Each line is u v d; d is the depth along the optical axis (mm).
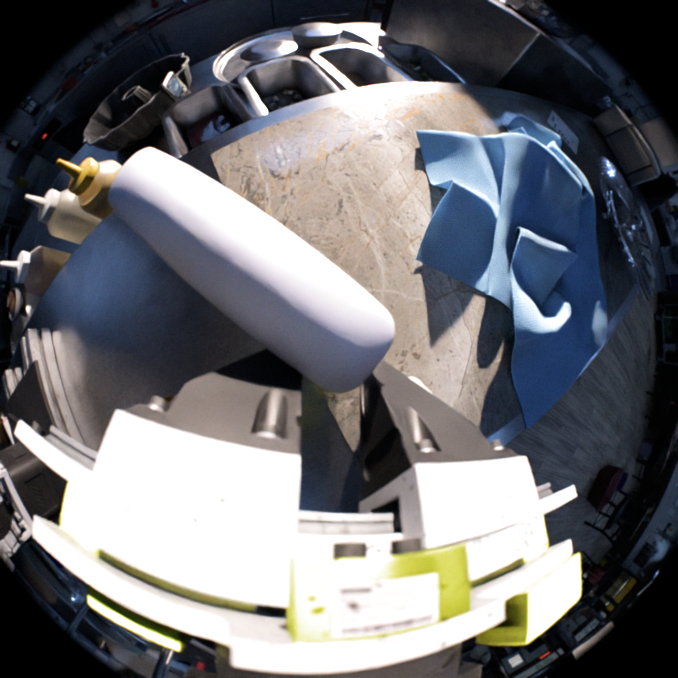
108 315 171
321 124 170
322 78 211
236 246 61
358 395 185
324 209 176
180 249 62
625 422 1412
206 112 250
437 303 184
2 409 154
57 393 157
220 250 61
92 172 131
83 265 165
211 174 169
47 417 126
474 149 171
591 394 1319
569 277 188
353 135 172
